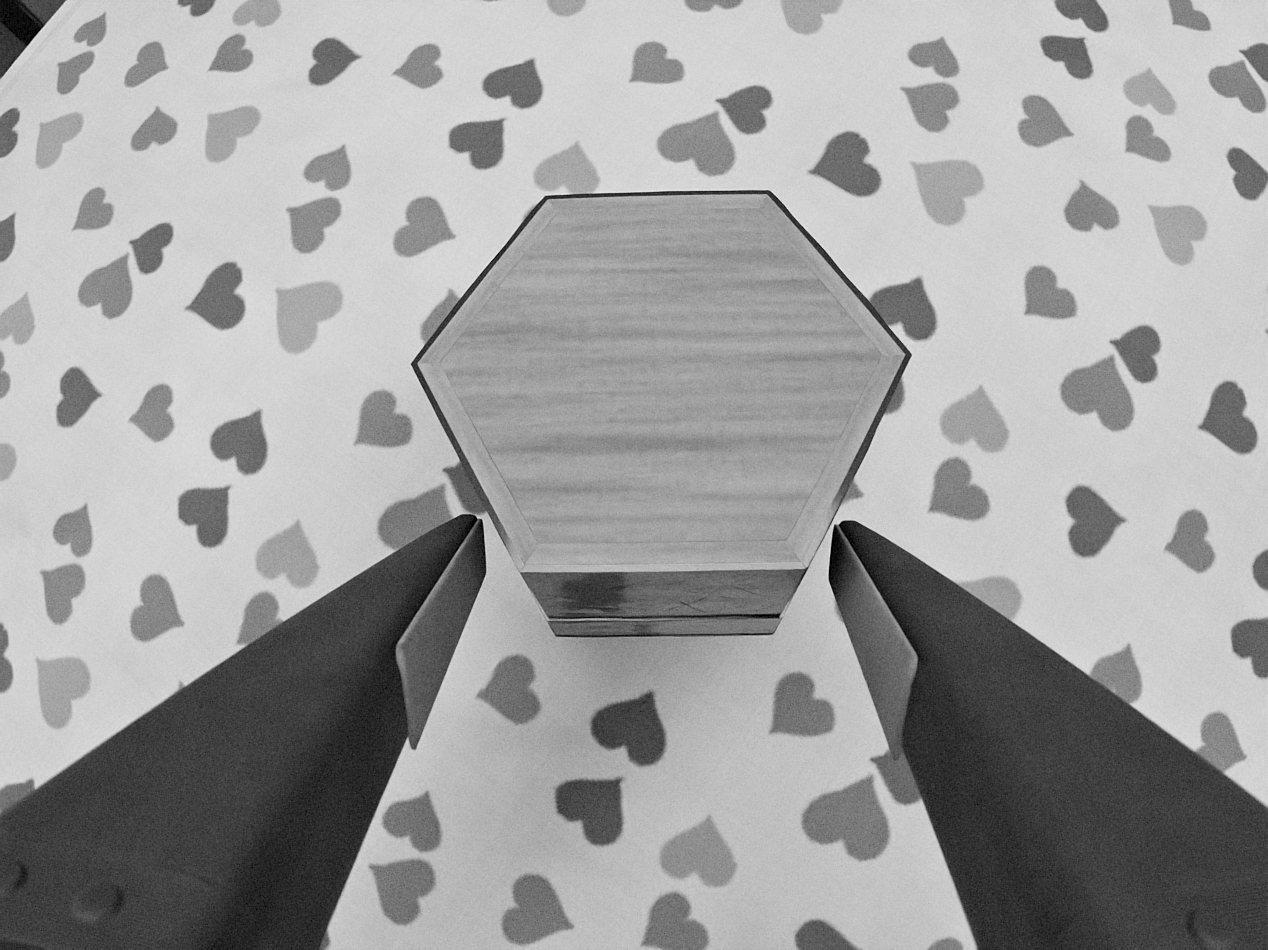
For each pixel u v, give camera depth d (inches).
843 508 10.90
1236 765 10.00
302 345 11.66
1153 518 10.66
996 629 4.57
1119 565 10.58
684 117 12.00
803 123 11.90
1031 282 11.32
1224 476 10.71
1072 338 11.16
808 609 10.70
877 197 11.64
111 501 11.40
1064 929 2.53
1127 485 10.76
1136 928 2.36
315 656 4.21
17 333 12.00
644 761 10.46
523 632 10.81
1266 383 10.90
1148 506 10.70
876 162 11.74
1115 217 11.45
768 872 10.14
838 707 10.46
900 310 11.33
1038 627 10.50
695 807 10.33
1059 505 10.76
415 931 10.18
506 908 10.20
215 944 2.44
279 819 3.06
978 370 11.14
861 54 12.09
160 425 11.56
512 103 12.19
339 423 11.42
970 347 11.20
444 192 11.97
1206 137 11.64
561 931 10.12
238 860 2.76
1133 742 3.38
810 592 10.73
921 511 10.84
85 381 11.76
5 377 11.87
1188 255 11.30
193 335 11.79
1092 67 11.92
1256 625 10.32
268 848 2.92
